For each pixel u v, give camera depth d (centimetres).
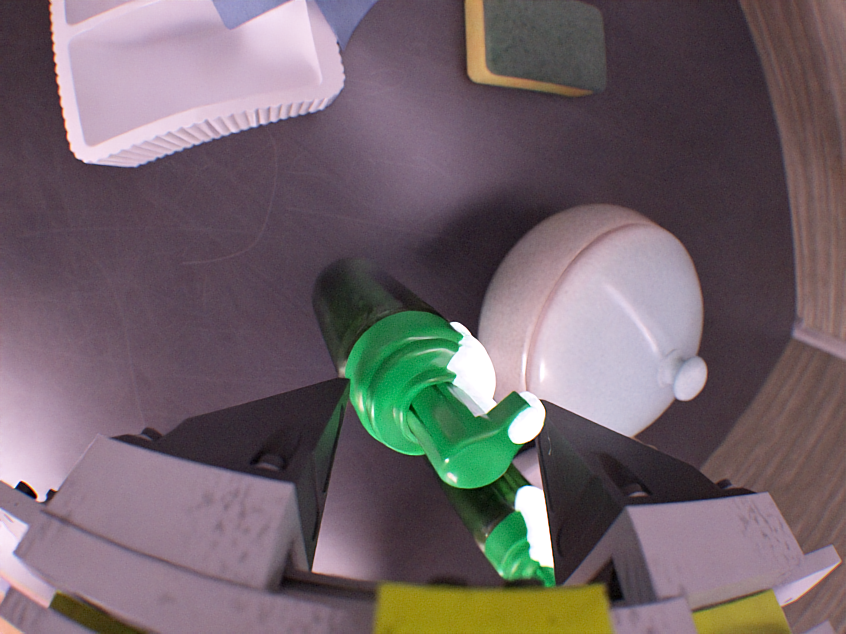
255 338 23.9
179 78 17.1
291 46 17.6
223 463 6.7
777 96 35.2
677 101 30.3
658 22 27.1
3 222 15.6
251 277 22.8
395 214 24.8
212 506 5.6
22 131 14.6
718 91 32.1
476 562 39.2
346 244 24.3
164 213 19.8
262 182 21.3
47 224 16.9
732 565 5.2
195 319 22.2
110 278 19.5
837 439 40.5
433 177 24.9
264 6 14.6
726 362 47.0
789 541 5.4
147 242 19.8
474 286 28.4
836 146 31.5
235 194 21.0
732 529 5.9
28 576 21.1
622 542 6.3
